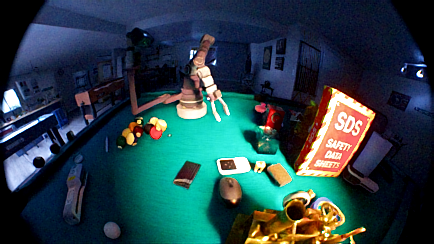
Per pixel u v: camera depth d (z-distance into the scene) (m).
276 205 0.263
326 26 0.923
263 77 3.625
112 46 2.591
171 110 0.734
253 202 0.278
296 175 0.352
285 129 0.630
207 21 1.811
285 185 0.320
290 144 0.479
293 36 1.603
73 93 2.654
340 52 1.369
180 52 5.436
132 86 0.338
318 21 0.920
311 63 1.670
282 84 2.469
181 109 0.634
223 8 1.481
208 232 0.204
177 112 0.672
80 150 0.313
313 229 0.091
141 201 0.239
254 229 0.134
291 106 1.046
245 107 0.853
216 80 6.263
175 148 0.443
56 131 0.667
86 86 3.468
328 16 0.661
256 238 0.120
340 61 1.498
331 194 0.251
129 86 0.328
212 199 0.285
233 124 0.628
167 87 4.592
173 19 1.636
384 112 0.967
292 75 2.001
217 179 0.343
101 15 0.677
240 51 5.497
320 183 0.304
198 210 0.253
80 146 0.334
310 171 0.333
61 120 1.481
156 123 0.492
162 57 5.472
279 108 0.534
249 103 0.940
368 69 1.208
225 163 0.383
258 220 0.147
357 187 0.234
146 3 0.914
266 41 2.971
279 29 1.745
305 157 0.318
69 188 0.130
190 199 0.278
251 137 0.540
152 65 5.666
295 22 1.344
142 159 0.371
